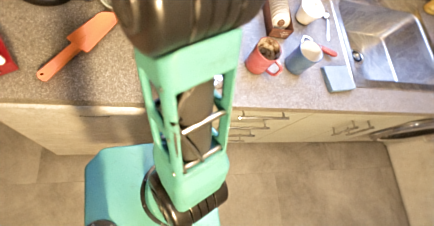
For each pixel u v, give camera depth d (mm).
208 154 326
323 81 889
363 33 1309
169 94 202
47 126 825
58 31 676
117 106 689
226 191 449
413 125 1407
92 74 663
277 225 1589
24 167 1310
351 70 943
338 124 1251
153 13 135
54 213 1280
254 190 1624
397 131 1461
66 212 1296
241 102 764
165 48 160
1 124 1346
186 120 258
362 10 1150
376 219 1810
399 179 1960
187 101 237
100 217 563
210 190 375
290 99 821
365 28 1274
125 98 666
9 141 1331
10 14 655
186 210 394
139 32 164
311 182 1762
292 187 1708
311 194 1730
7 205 1237
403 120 1262
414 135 1696
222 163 342
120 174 604
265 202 1618
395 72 1271
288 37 914
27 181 1294
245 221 1541
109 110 717
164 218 463
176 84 194
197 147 299
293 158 1786
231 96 259
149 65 203
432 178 1745
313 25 974
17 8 665
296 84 850
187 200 343
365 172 1923
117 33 724
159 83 201
